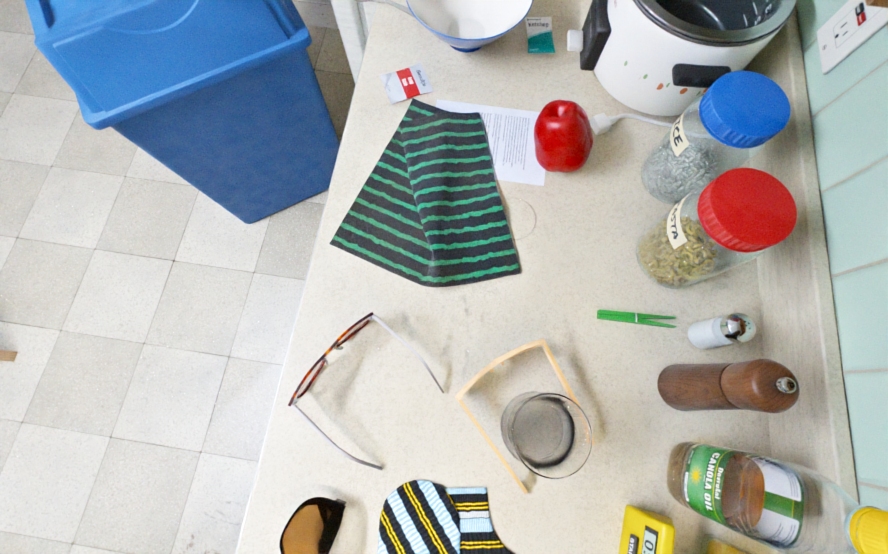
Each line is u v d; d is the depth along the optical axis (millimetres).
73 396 1388
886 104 440
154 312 1471
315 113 1201
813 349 464
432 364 534
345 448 505
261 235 1557
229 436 1353
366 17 847
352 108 647
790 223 412
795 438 471
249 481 1314
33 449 1340
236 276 1510
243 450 1340
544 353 538
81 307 1476
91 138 1678
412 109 642
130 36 798
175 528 1276
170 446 1343
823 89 526
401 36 689
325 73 1774
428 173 593
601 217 594
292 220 1575
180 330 1453
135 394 1390
